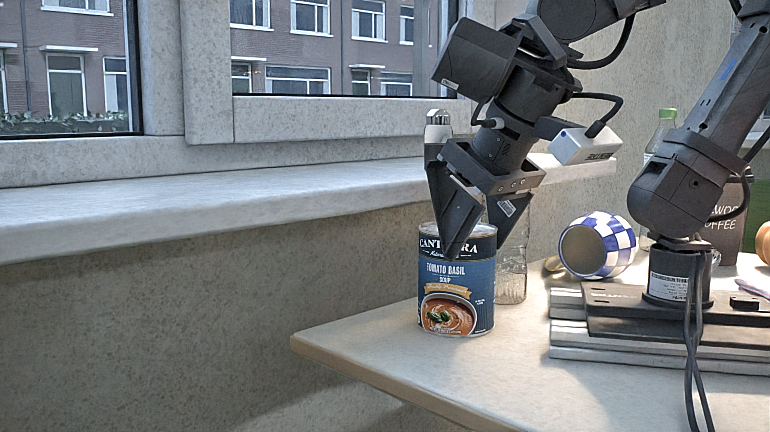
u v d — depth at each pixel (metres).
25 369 0.643
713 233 1.004
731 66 0.629
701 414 0.519
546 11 0.605
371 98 1.007
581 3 0.604
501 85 0.619
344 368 0.650
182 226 0.562
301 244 0.874
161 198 0.607
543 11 0.605
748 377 0.590
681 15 1.671
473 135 1.230
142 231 0.537
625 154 1.529
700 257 0.635
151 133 0.793
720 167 0.622
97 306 0.688
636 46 1.507
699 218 0.632
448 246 0.672
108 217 0.517
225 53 0.819
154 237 0.545
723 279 0.933
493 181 0.622
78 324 0.676
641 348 0.619
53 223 0.488
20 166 0.686
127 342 0.717
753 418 0.511
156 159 0.793
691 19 1.721
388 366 0.618
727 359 0.601
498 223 0.732
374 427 1.019
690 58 1.744
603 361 0.625
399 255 1.014
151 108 0.785
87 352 0.686
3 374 0.629
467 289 0.688
